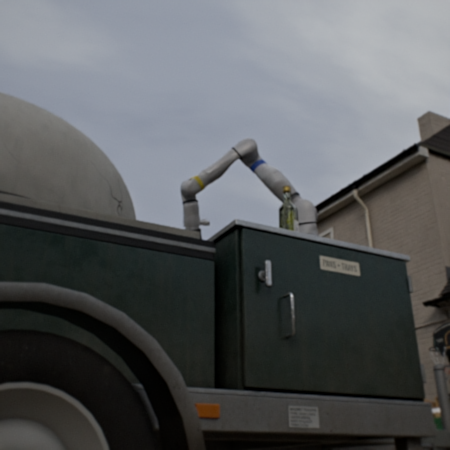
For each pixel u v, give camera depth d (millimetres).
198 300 1643
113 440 1129
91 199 1774
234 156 2526
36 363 1103
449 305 8400
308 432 1567
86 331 1454
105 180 1871
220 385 1626
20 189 1594
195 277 1667
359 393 1700
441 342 8504
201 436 1184
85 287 1495
